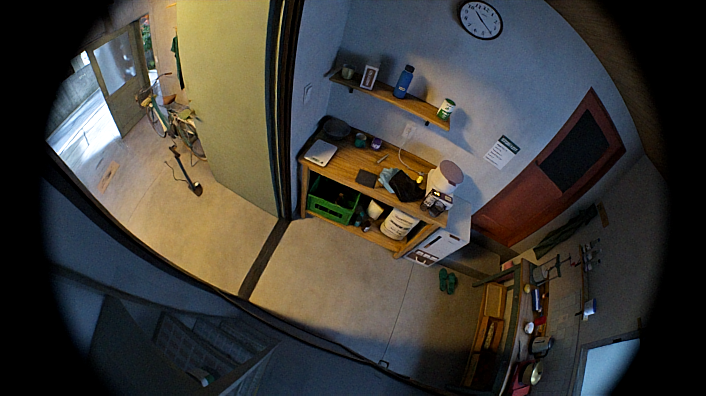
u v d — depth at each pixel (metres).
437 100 1.188
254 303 1.551
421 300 1.904
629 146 0.422
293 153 1.343
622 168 0.570
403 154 1.613
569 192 1.177
